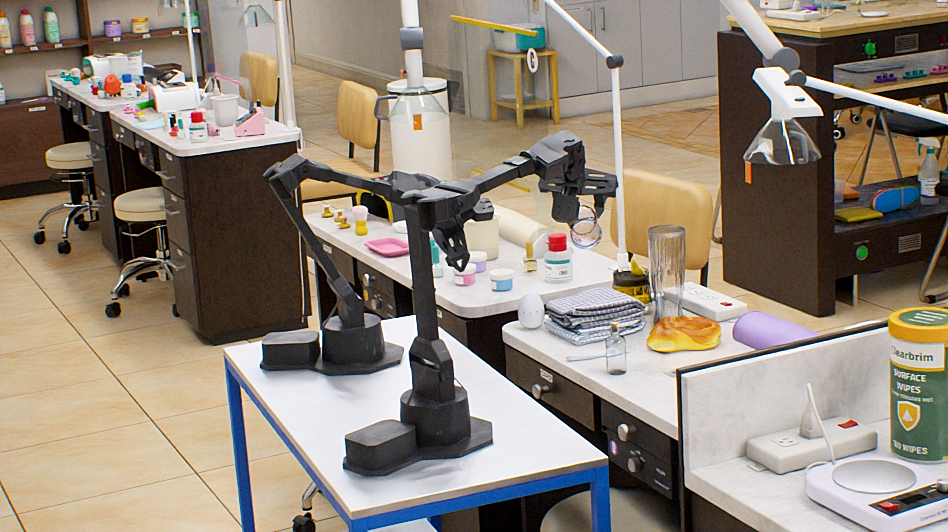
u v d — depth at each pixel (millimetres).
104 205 7098
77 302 6706
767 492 2174
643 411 2918
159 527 4408
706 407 2254
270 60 7638
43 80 9024
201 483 4696
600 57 10280
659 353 3209
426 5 10996
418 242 2770
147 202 6350
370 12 11821
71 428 5221
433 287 2797
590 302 3358
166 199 6069
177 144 5866
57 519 4506
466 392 2865
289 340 3328
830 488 2099
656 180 4511
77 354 6000
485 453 2796
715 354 3181
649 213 4527
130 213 6357
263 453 4897
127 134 6503
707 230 4372
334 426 2973
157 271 6549
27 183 8890
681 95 10592
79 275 7140
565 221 2966
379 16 11672
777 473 2228
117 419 5277
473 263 3872
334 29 12580
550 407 3532
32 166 8814
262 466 4795
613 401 3018
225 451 4934
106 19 9109
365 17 11930
